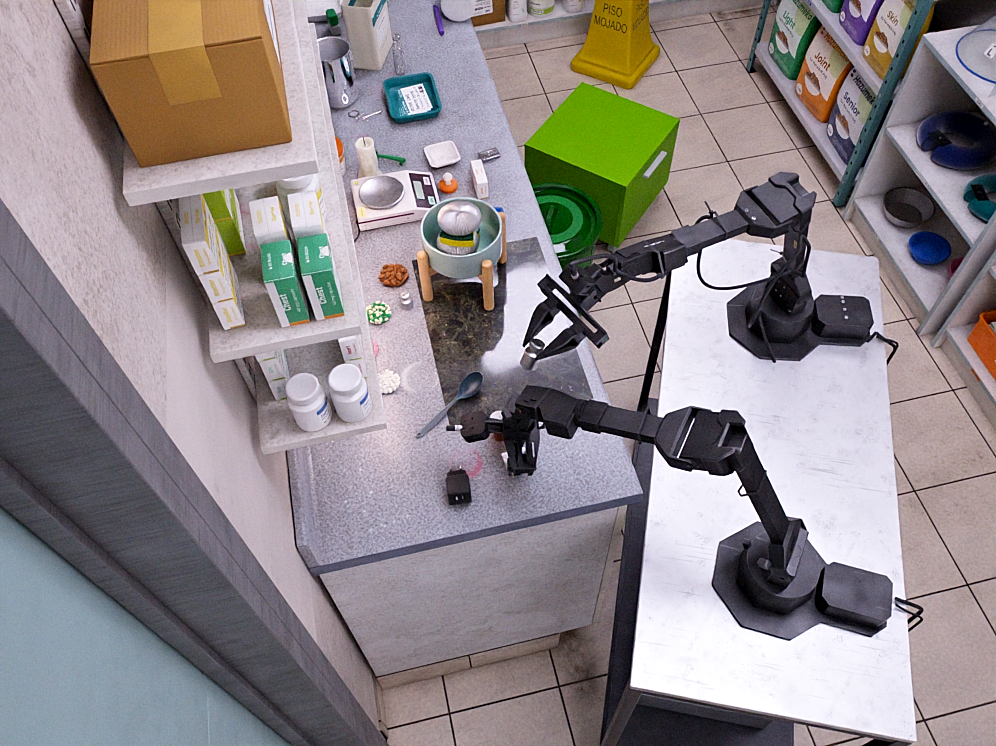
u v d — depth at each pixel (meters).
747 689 1.400
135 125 0.774
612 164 2.829
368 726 1.797
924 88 2.690
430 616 1.868
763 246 1.954
